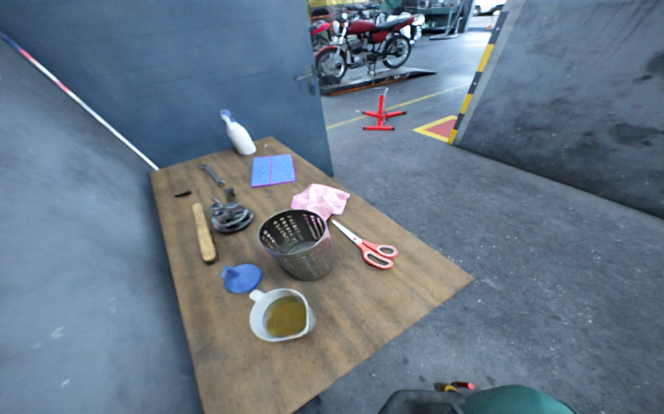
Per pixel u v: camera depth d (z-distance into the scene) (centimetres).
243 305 45.8
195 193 76.5
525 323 104.4
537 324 103.7
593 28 118.4
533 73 147.8
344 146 247.4
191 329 43.1
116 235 51.3
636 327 99.7
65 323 29.4
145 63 88.6
